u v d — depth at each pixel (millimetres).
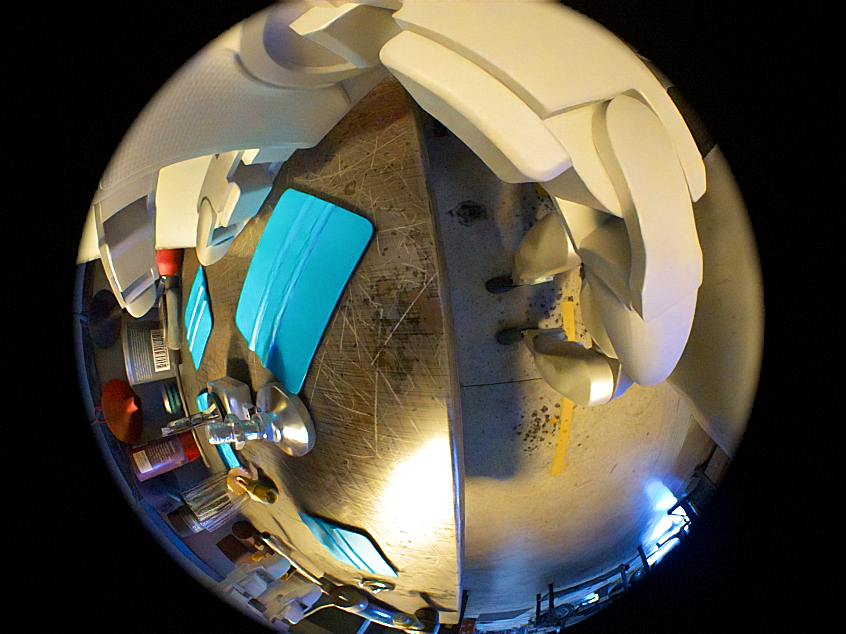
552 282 853
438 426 88
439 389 87
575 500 790
